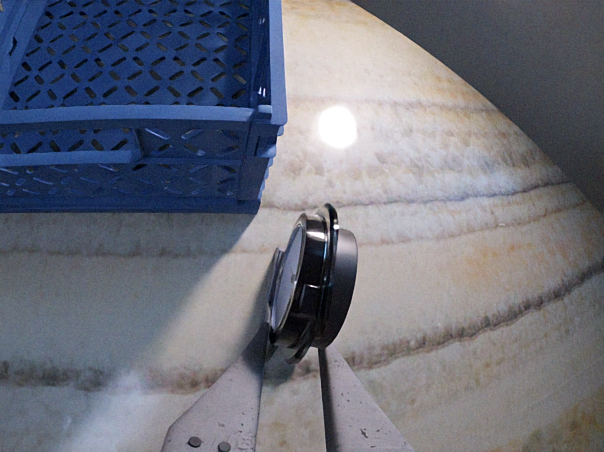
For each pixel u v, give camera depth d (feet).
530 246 1.133
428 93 1.231
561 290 1.118
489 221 1.110
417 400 0.858
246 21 1.089
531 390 0.955
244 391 0.437
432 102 1.219
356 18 1.278
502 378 0.941
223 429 0.366
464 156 1.173
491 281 1.037
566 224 1.237
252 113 0.514
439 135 1.171
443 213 1.066
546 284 1.103
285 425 0.762
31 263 0.718
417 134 1.143
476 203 1.118
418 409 0.850
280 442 0.746
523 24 1.432
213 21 1.055
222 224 0.878
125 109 0.465
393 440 0.389
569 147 1.829
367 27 1.274
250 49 1.016
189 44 1.000
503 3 1.406
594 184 1.894
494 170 1.197
